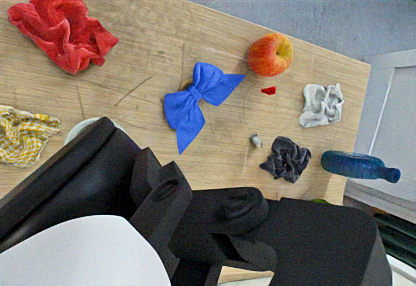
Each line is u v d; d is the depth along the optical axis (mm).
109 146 101
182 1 416
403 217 1391
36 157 360
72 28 362
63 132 378
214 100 460
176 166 101
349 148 619
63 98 371
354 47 1736
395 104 1524
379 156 1543
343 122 598
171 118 425
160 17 407
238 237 53
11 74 343
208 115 463
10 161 351
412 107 1435
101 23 376
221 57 457
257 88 494
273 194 548
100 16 374
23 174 366
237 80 473
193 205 66
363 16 1727
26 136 355
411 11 1909
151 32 405
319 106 554
